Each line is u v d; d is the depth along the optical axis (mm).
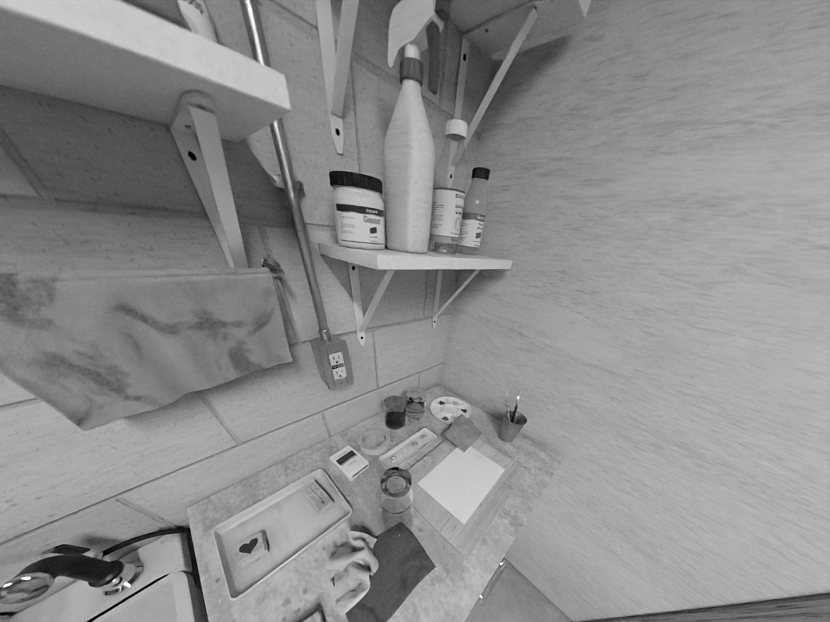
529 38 367
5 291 190
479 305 692
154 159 241
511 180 497
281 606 369
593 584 876
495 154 496
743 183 311
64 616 358
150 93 172
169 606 437
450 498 545
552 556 977
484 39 379
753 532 472
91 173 221
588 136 392
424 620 374
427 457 639
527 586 1180
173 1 145
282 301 404
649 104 335
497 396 801
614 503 666
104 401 265
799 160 278
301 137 311
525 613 1091
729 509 484
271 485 535
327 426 649
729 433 433
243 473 534
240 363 348
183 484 449
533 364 654
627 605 802
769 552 467
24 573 277
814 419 357
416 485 564
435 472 600
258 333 346
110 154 222
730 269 351
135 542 418
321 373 519
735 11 263
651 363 470
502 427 711
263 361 364
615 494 652
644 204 383
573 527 820
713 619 597
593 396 578
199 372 316
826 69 244
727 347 388
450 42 369
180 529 469
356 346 572
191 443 421
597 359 535
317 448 636
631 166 374
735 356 387
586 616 994
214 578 388
